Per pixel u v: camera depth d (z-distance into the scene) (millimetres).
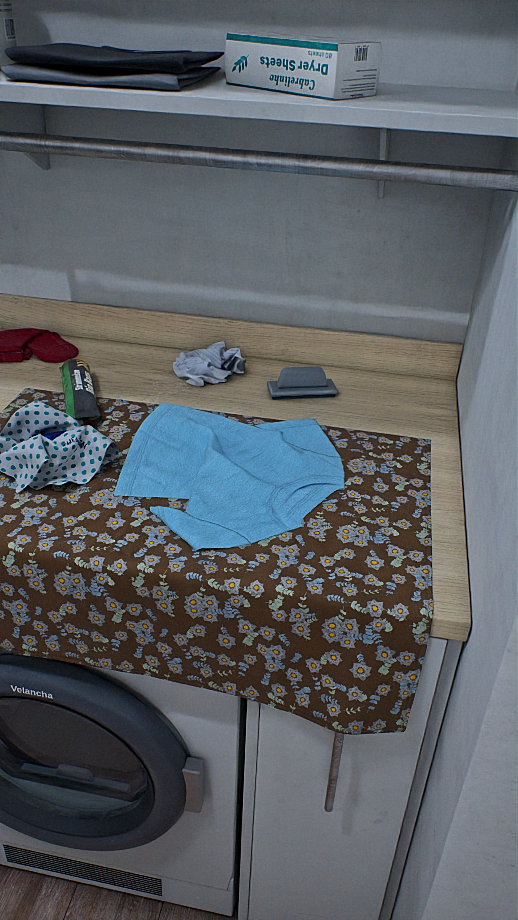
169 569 910
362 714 922
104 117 1270
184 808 1203
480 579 852
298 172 981
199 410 1248
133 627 963
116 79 967
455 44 1117
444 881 886
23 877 1492
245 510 1016
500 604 723
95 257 1409
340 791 1075
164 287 1414
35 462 1016
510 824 806
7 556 937
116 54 1072
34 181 1353
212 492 1035
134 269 1407
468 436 1122
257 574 907
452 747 886
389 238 1286
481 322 1153
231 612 912
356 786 1062
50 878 1493
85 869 1435
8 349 1377
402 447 1176
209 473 1070
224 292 1397
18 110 1197
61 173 1336
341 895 1221
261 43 996
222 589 898
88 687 1084
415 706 952
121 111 1260
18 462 1041
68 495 1034
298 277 1354
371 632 881
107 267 1415
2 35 1082
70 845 1298
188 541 948
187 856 1335
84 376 1229
